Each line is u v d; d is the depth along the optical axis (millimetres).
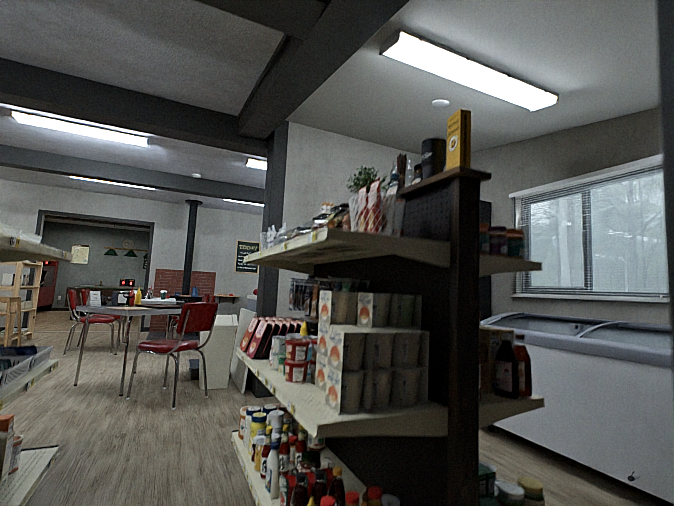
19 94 2918
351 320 1276
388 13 1486
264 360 1666
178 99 3362
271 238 1921
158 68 2737
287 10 1540
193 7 1925
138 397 3137
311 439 1768
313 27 1632
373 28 1599
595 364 2048
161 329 7409
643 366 1846
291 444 1654
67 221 10979
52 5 2067
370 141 4002
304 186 3648
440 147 1264
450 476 1036
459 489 1019
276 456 1391
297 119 3539
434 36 1936
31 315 5825
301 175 3643
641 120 2543
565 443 2159
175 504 1648
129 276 11953
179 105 3426
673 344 382
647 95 2321
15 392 1243
